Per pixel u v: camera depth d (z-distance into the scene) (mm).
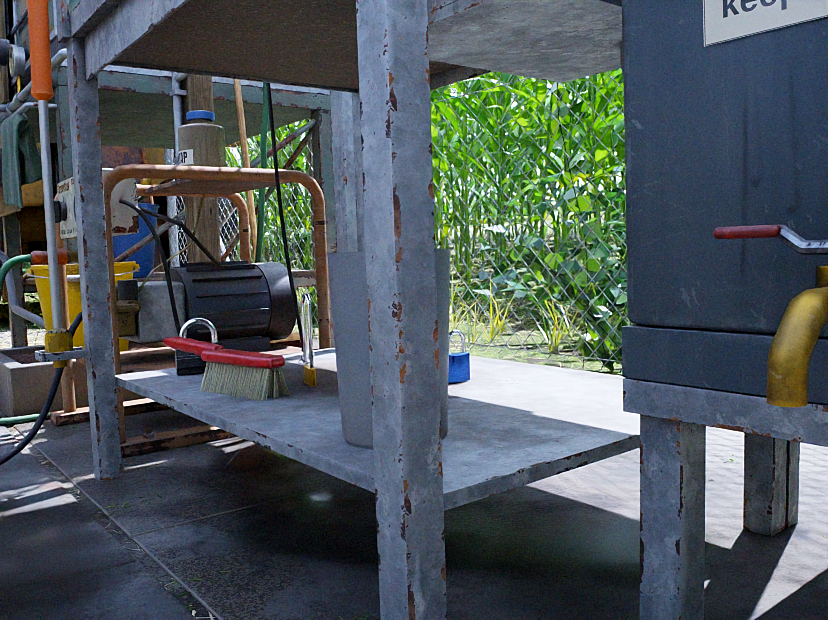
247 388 1036
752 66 519
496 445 745
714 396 562
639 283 609
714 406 563
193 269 1675
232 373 1092
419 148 548
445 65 1315
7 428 1719
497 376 1146
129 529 1034
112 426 1270
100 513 1117
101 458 1260
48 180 1206
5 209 3020
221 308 1665
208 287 1659
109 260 1396
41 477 1297
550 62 895
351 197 1992
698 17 548
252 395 1029
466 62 883
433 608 575
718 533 945
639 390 616
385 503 572
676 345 585
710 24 540
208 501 1146
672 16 565
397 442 553
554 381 1086
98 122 1234
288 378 1183
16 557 935
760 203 523
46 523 1058
